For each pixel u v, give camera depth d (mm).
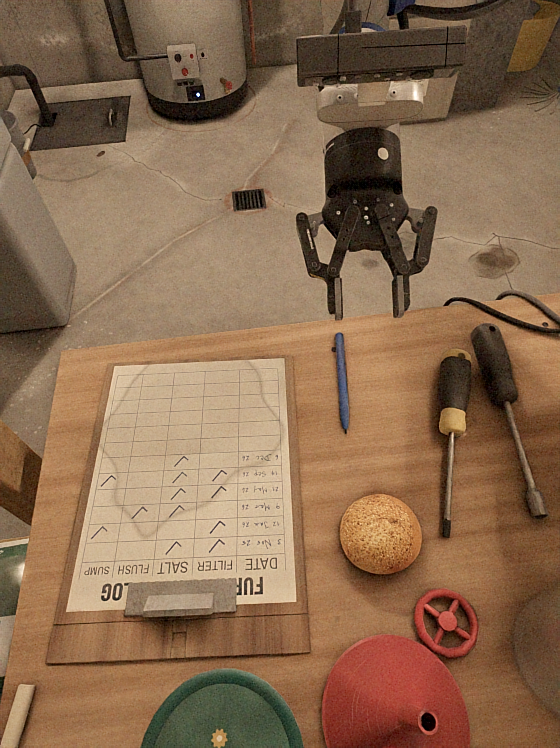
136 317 1811
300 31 2808
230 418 539
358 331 608
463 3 2083
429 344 593
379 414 539
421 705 332
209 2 2164
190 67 2297
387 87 390
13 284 1586
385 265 1925
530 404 540
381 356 585
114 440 528
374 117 423
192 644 414
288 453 512
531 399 544
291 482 494
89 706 394
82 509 485
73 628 424
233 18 2304
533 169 2255
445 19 523
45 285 1629
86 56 2779
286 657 409
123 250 2029
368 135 438
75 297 1881
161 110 2574
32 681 405
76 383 577
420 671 369
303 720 384
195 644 414
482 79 2452
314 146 2427
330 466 506
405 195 2176
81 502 490
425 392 554
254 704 325
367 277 1890
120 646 415
